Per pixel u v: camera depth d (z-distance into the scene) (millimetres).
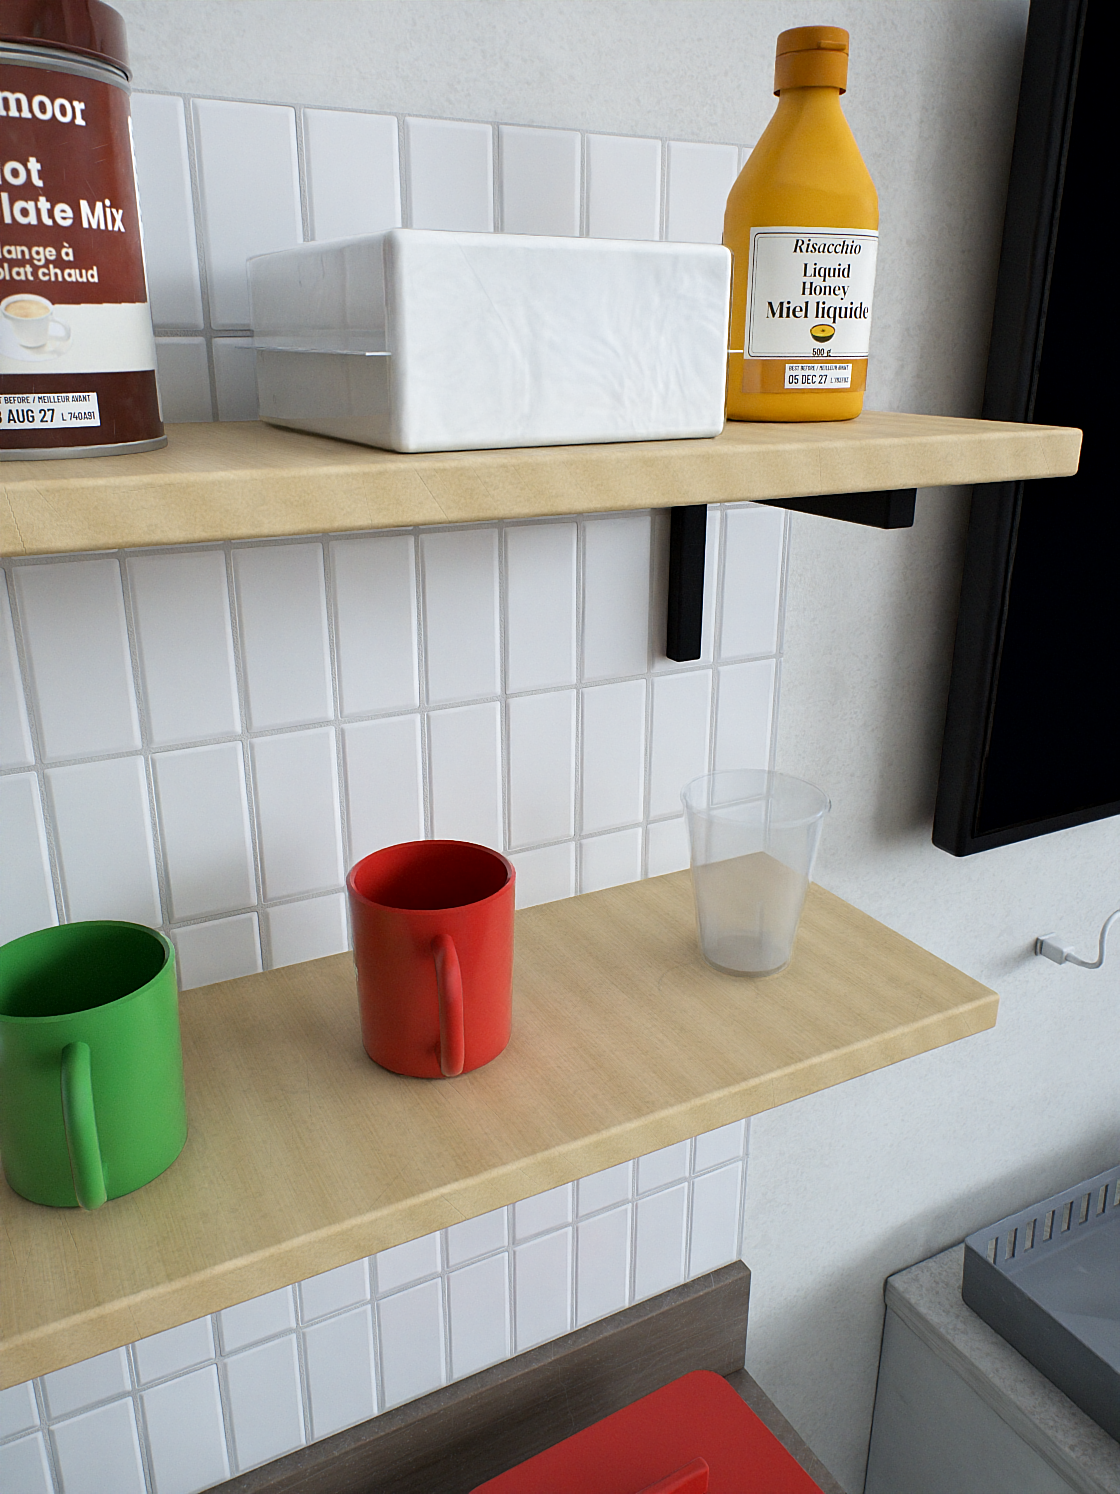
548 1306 849
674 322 455
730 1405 822
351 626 625
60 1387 677
